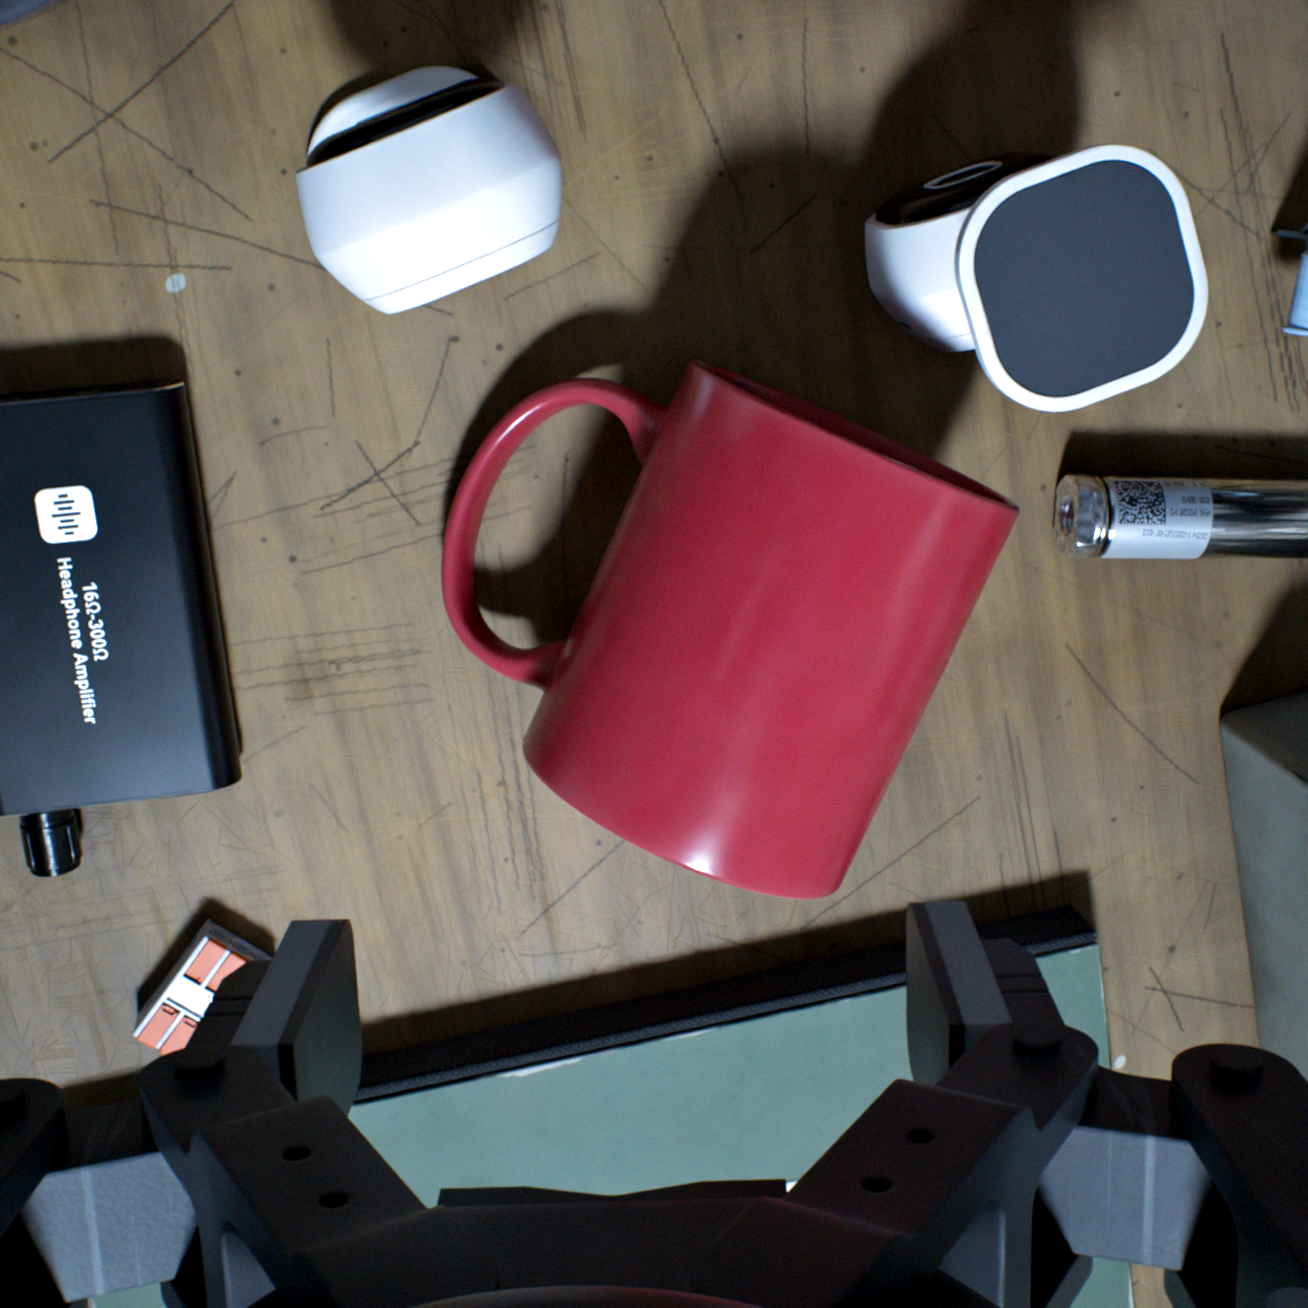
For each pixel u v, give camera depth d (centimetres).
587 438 45.8
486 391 45.2
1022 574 48.6
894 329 46.3
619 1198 16.9
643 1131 49.0
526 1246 16.0
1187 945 52.3
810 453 38.8
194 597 43.9
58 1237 18.3
